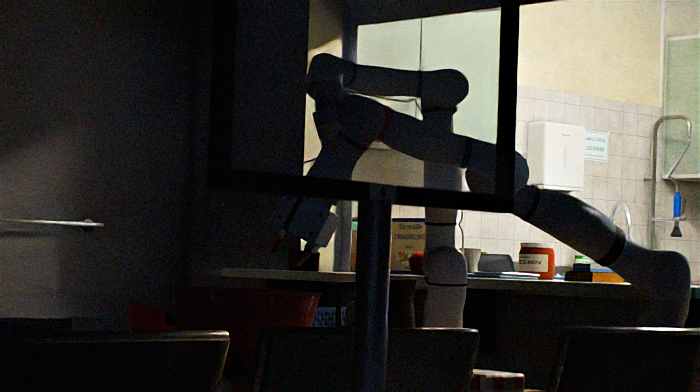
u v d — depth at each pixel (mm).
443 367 2277
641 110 7922
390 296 3158
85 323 2923
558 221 3154
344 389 2175
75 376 1758
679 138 7963
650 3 7977
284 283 5389
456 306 3792
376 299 1165
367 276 1166
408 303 3181
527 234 7361
